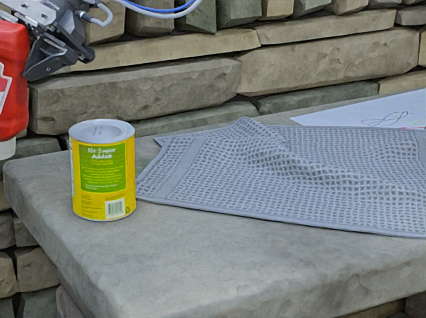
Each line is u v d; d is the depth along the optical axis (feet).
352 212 3.497
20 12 3.377
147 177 3.786
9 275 4.325
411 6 5.034
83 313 4.005
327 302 3.132
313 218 3.443
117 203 3.411
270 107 4.738
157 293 2.956
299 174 3.729
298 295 3.050
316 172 3.685
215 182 3.736
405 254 3.253
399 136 4.278
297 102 4.806
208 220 3.451
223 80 4.480
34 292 4.486
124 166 3.373
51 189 3.689
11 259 4.320
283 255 3.206
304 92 4.856
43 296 4.467
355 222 3.418
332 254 3.219
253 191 3.660
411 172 3.885
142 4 4.145
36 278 4.395
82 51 3.455
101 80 4.143
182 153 3.983
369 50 4.894
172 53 4.308
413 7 5.014
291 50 4.676
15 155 4.098
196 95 4.438
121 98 4.228
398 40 4.963
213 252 3.218
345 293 3.159
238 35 4.466
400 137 4.266
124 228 3.379
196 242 3.285
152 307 2.877
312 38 4.706
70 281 3.325
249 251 3.229
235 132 4.284
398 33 4.967
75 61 3.400
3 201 4.178
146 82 4.259
